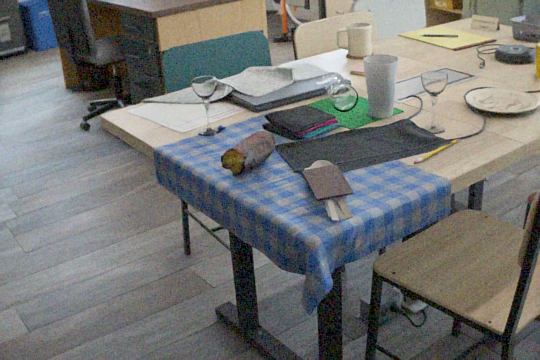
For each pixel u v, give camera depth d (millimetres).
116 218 2938
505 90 1803
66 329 2231
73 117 4220
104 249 2703
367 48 2219
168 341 2145
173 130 1745
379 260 1658
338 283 1676
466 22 2638
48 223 2939
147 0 3534
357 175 1422
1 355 2115
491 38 2391
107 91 4665
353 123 1690
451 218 1815
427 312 2178
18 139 3945
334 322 1718
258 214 1312
